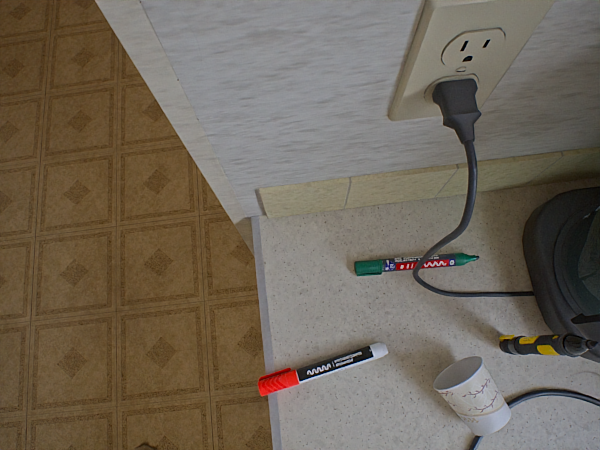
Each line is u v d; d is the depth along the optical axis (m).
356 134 0.326
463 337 0.440
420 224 0.477
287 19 0.203
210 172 0.361
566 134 0.369
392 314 0.450
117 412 1.293
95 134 1.576
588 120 0.346
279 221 0.486
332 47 0.226
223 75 0.238
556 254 0.416
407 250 0.469
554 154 0.404
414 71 0.246
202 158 0.334
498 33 0.219
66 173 1.535
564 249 0.417
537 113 0.325
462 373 0.427
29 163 1.555
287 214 0.479
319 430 0.421
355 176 0.407
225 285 1.390
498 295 0.446
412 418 0.420
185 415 1.282
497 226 0.472
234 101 0.264
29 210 1.500
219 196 0.417
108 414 1.292
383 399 0.427
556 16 0.220
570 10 0.217
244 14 0.196
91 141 1.568
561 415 0.414
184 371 1.319
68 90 1.638
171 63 0.223
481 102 0.289
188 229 1.451
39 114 1.614
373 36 0.221
